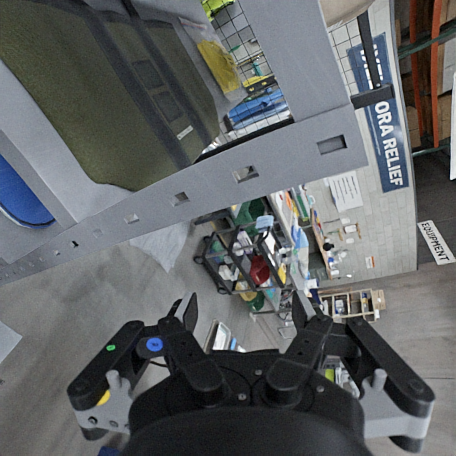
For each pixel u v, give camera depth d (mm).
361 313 5413
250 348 3486
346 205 5284
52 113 205
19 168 192
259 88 830
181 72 452
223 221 3619
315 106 110
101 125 259
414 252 5521
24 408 1107
